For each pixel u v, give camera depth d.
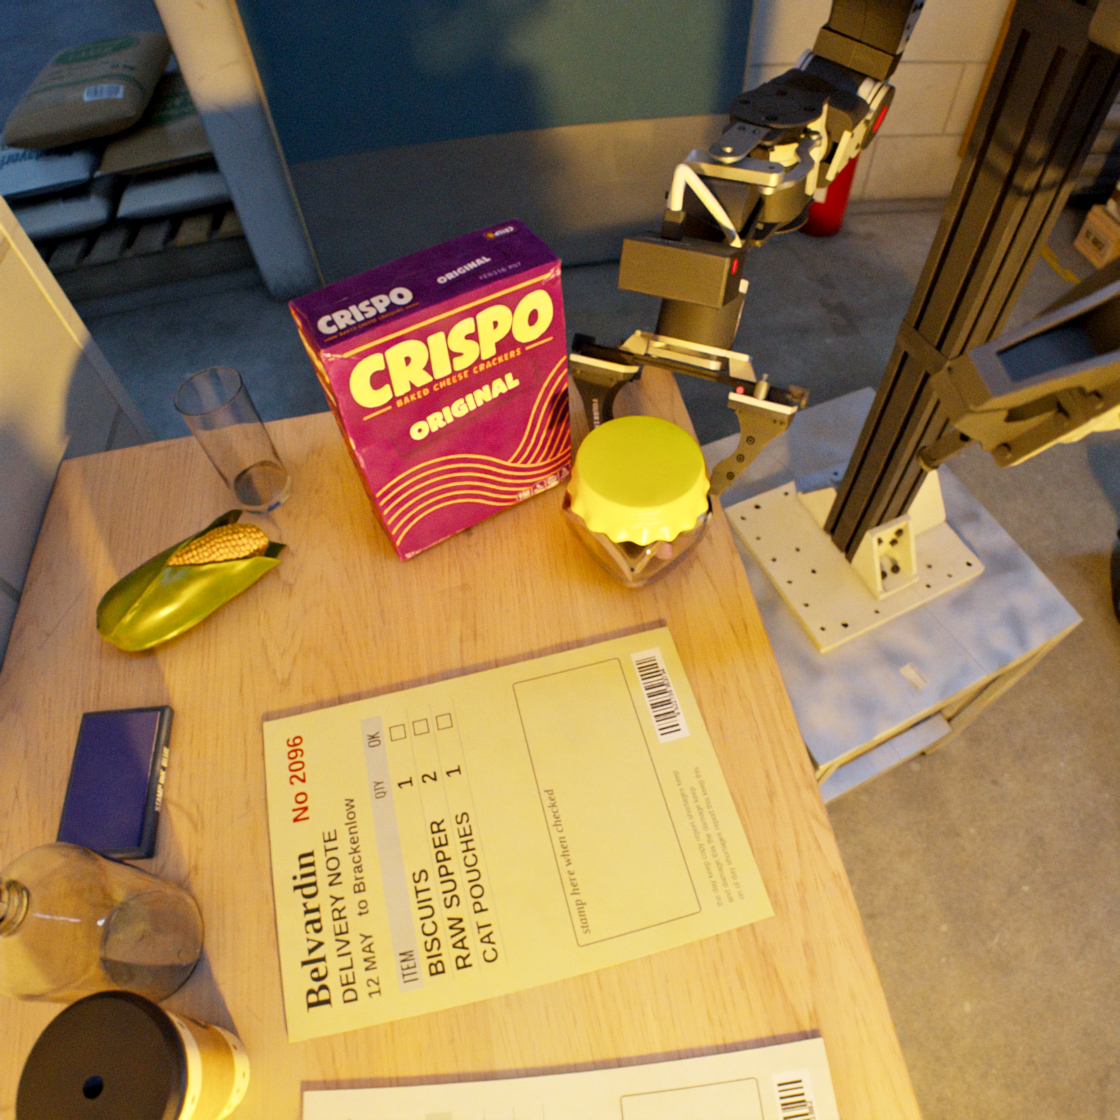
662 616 0.541
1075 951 1.019
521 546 0.579
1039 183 0.468
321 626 0.542
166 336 1.917
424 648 0.530
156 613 0.498
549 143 1.694
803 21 1.725
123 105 1.698
